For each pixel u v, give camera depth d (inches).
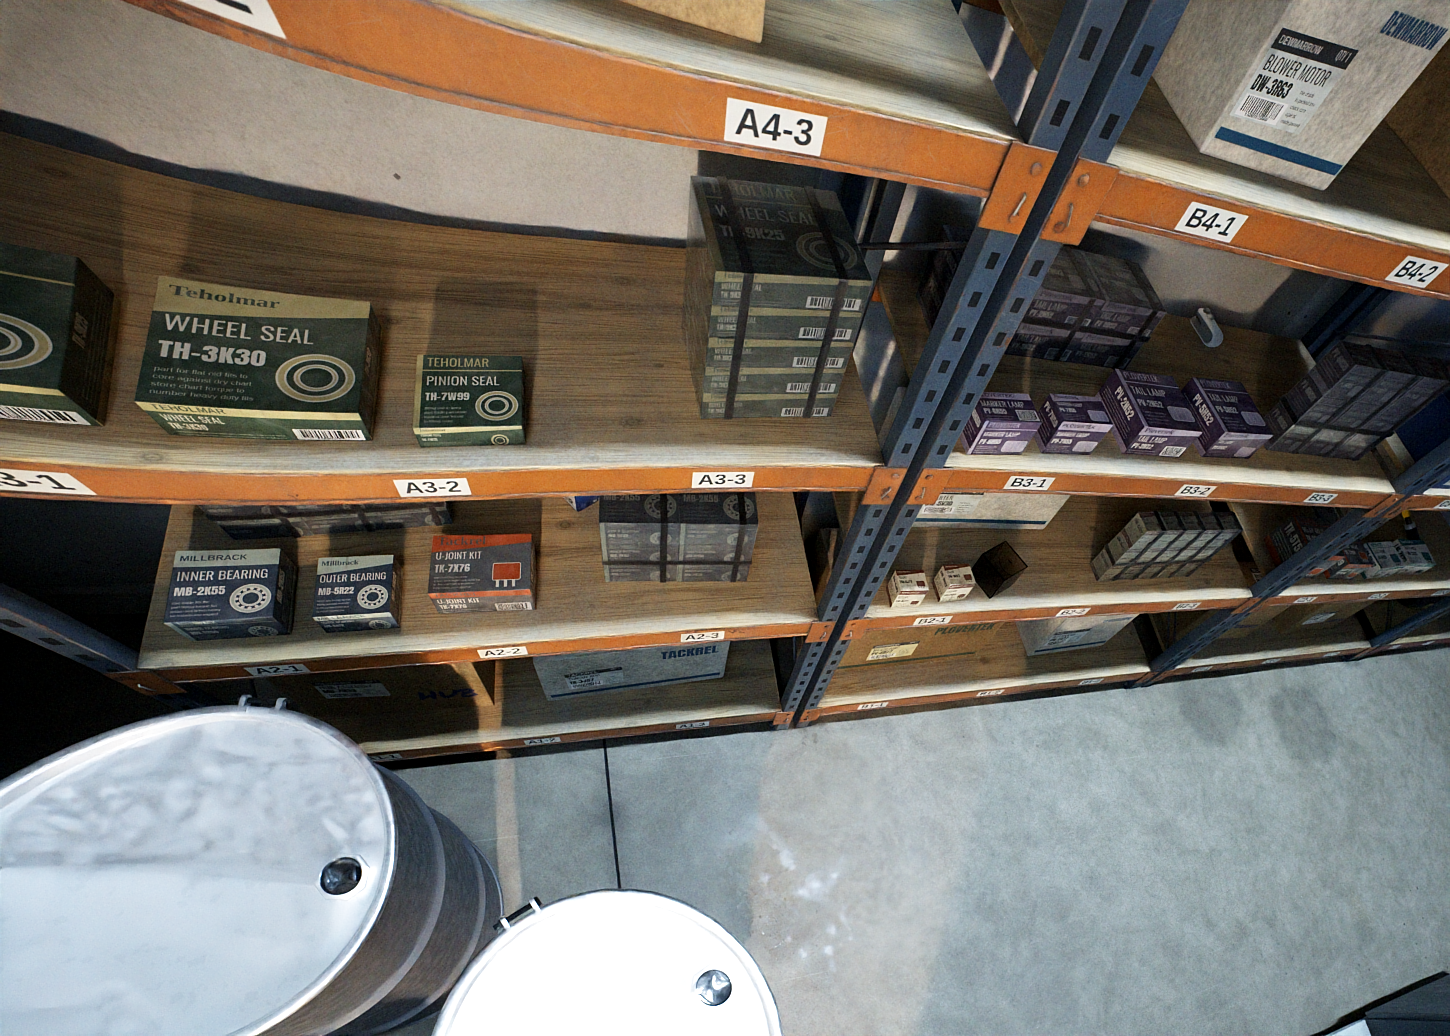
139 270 30.71
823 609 53.51
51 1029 29.79
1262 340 59.36
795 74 20.51
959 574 56.91
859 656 71.90
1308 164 28.68
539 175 37.14
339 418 28.95
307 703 55.09
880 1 24.64
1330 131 27.57
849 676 74.85
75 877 31.92
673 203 40.42
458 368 31.95
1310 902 87.03
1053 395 41.34
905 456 38.29
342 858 34.99
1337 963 84.33
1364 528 60.68
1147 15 20.22
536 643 47.58
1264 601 72.65
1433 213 33.40
